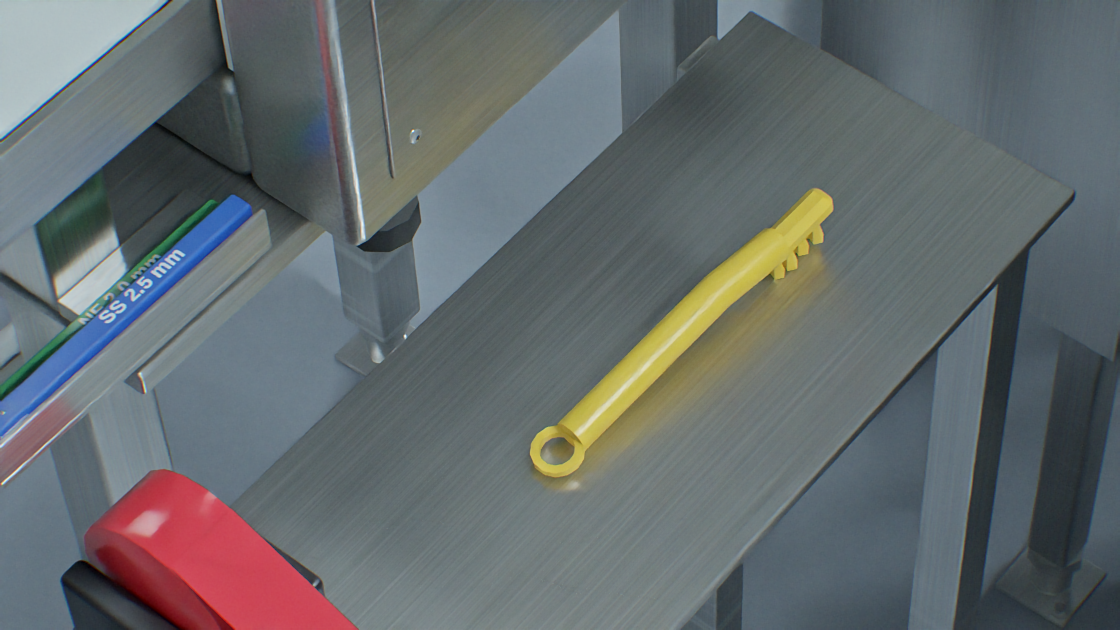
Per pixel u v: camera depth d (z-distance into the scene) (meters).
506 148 2.258
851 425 1.375
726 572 1.330
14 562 2.044
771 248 1.402
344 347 2.141
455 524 1.349
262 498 1.362
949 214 1.450
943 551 1.664
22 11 1.208
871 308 1.417
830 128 1.487
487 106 1.302
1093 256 1.689
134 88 1.212
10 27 1.203
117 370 1.227
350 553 1.342
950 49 1.653
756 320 1.415
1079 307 1.730
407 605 1.324
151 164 1.315
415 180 1.284
